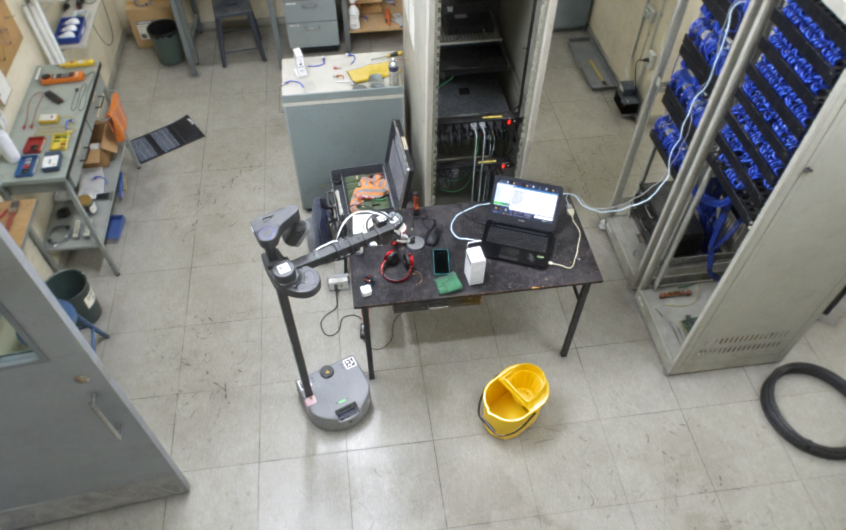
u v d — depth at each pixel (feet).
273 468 10.876
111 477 9.626
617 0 16.984
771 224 8.819
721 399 11.683
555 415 11.484
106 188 13.659
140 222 14.390
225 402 11.638
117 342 12.429
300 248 13.917
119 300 13.051
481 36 11.939
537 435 11.247
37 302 6.498
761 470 10.861
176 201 14.799
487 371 12.038
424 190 12.042
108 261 13.066
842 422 11.405
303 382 10.703
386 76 12.687
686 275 13.015
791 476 10.797
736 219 12.309
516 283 10.225
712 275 12.328
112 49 17.824
